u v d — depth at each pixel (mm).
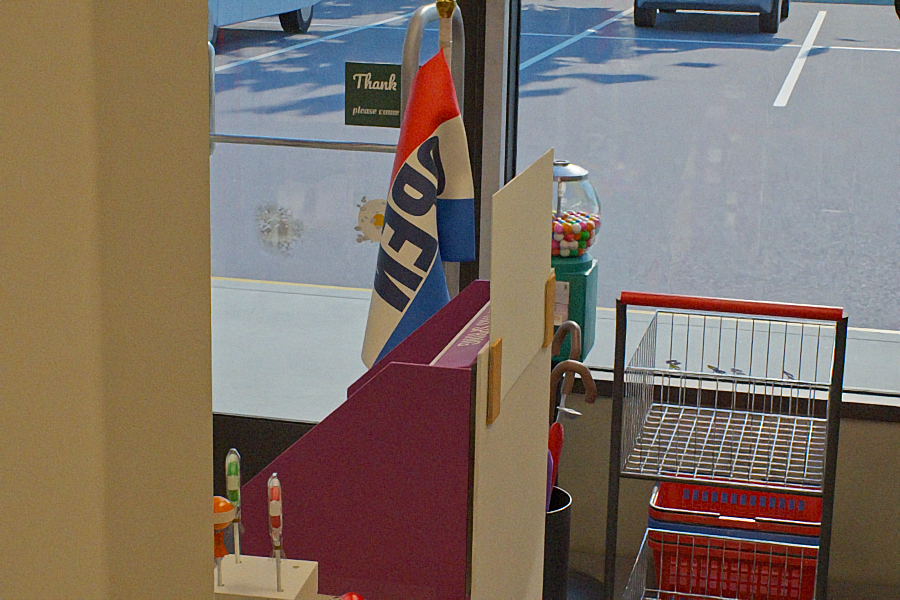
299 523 1909
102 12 311
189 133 356
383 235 3339
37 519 333
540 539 2260
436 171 3324
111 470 331
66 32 309
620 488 4635
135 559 346
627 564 4630
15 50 312
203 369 374
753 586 4029
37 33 310
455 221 3388
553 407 3542
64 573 335
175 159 350
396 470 1867
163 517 359
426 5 3548
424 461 1857
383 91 4619
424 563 1884
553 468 3777
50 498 332
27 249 321
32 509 333
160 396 352
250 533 1926
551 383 3509
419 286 3315
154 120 338
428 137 3301
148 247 340
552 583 3700
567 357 4161
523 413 2068
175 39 345
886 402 4423
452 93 3329
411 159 3297
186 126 354
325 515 1899
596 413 4603
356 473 1879
